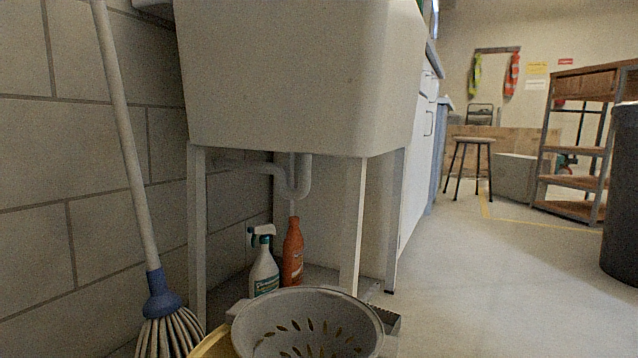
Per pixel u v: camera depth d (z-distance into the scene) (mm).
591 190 1966
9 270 591
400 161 1023
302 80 599
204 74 693
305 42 581
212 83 689
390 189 1154
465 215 2156
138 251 832
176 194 926
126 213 790
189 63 704
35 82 596
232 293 1093
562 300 1112
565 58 5139
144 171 823
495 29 5478
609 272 1316
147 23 785
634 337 925
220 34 654
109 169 740
